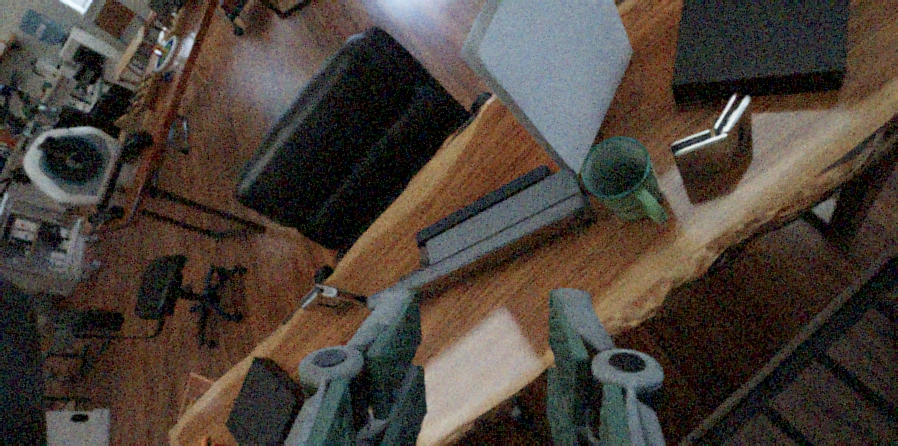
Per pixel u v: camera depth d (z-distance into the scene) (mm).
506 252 699
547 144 657
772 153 551
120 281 3986
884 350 368
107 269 4325
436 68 2214
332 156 955
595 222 665
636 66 704
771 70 539
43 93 5010
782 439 391
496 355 693
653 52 694
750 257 1178
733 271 1192
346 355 107
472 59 491
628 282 610
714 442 428
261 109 3284
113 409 3247
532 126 615
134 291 3697
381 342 115
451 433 695
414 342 144
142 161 2152
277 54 3440
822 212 1070
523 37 505
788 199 528
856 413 367
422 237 776
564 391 115
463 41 2159
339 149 950
